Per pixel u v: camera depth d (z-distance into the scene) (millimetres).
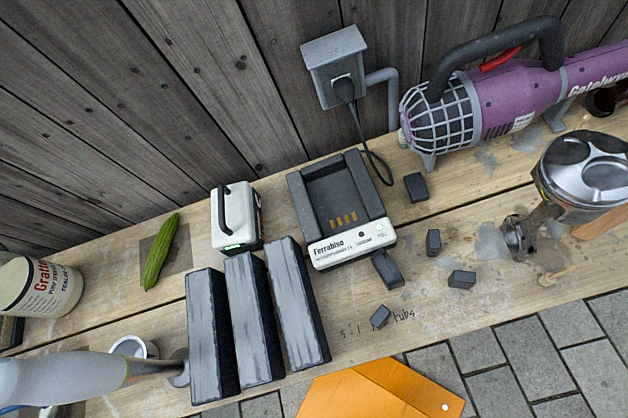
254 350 565
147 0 426
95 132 588
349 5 504
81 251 835
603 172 344
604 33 710
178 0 435
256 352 562
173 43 484
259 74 571
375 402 711
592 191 338
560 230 604
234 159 759
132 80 519
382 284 638
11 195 671
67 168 645
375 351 595
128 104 555
